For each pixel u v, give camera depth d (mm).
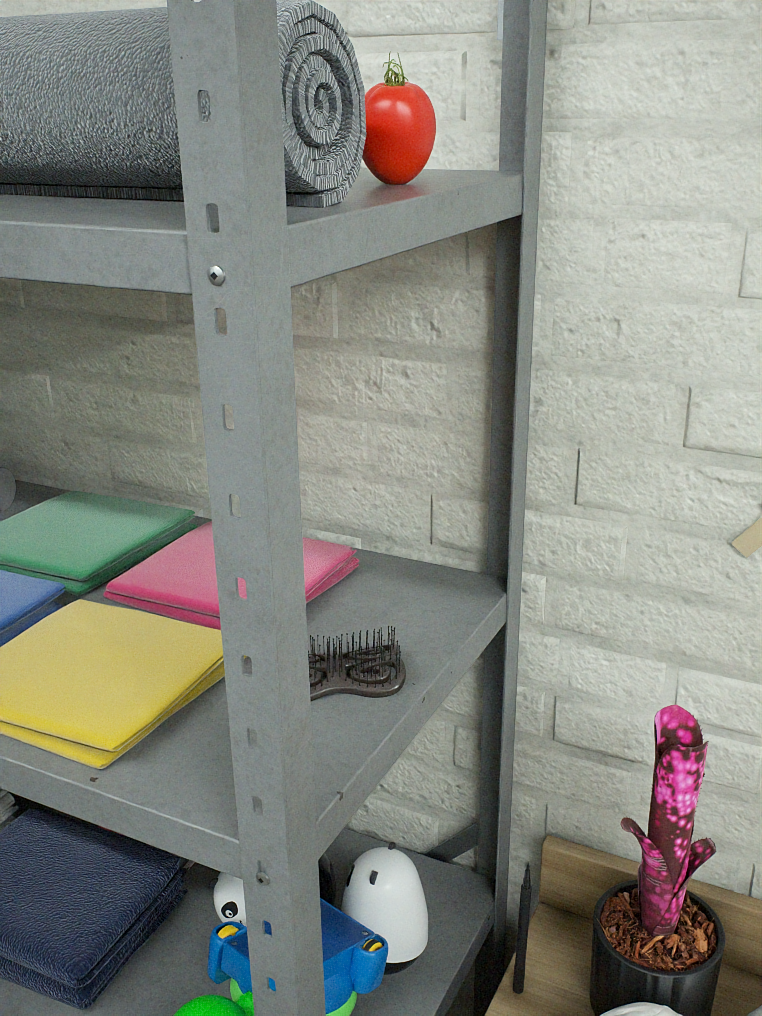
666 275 836
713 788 993
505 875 1115
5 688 766
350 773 705
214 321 503
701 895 1001
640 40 786
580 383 904
